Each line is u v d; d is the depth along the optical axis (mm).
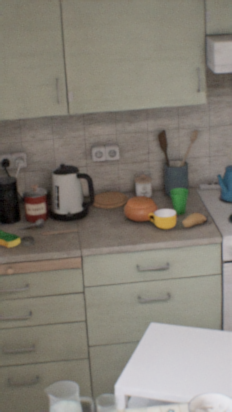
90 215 3710
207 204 3780
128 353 3595
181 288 3504
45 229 3587
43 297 3450
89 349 3567
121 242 3415
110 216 3686
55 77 3387
